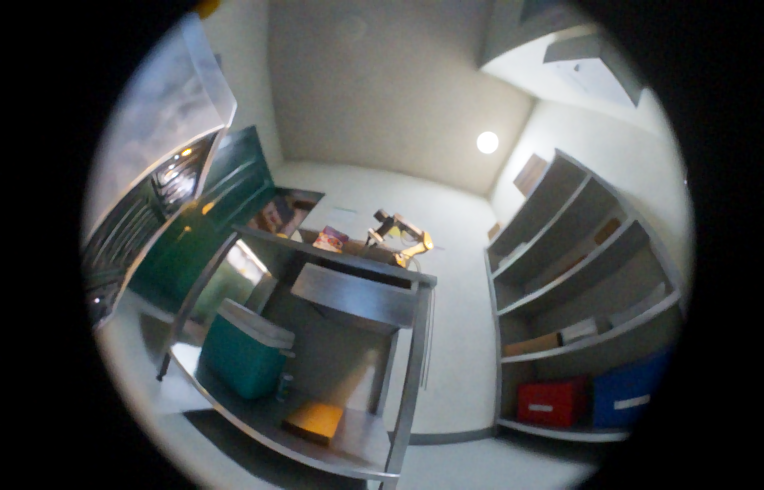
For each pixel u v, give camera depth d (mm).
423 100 1525
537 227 1092
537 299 733
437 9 514
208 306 1081
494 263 1448
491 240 1401
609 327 266
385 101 1620
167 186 182
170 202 256
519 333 972
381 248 1140
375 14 659
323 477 156
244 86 1015
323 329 900
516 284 1247
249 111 1340
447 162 2131
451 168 2188
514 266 1059
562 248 779
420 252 878
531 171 943
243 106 1200
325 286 504
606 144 341
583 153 585
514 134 1492
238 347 387
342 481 159
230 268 1426
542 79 518
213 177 919
